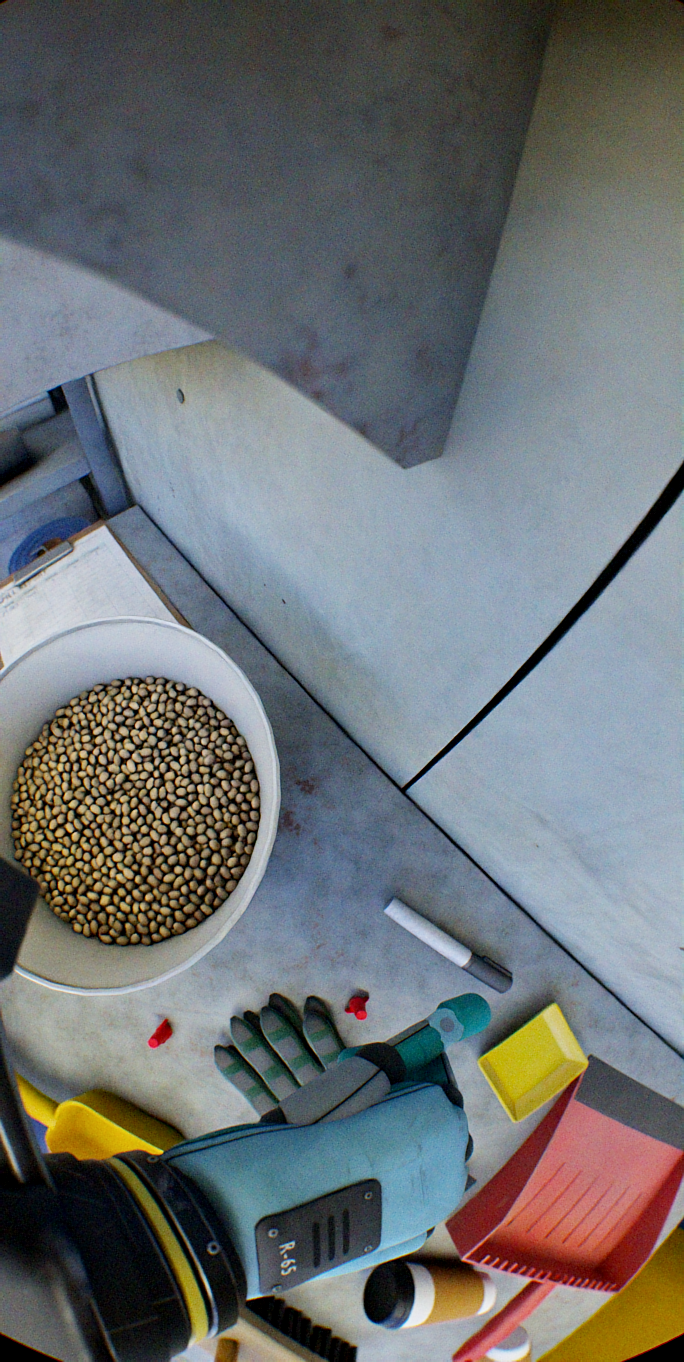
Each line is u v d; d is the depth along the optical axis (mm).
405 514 149
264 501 230
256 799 223
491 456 105
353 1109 74
